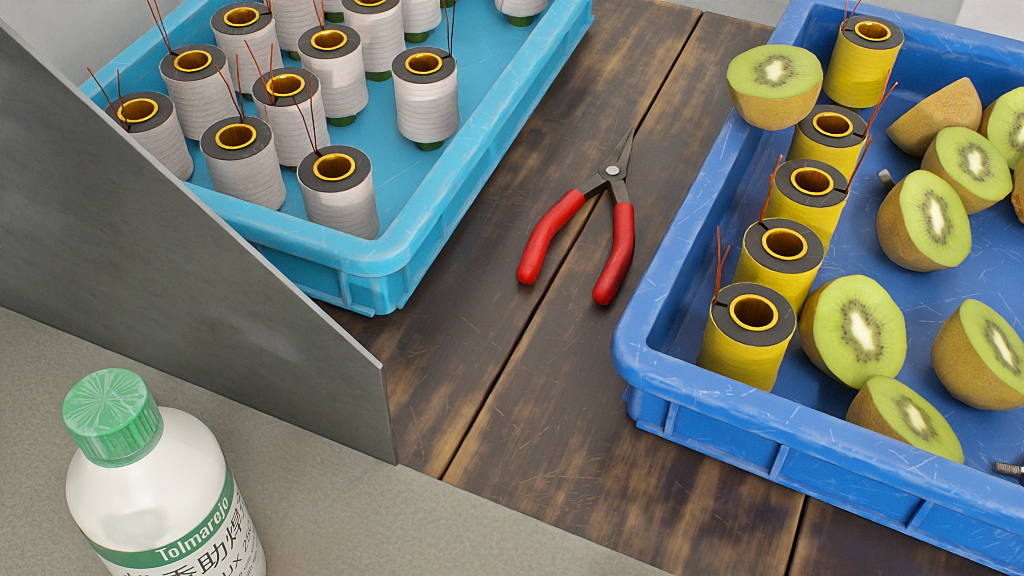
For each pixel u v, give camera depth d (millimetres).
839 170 536
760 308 448
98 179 384
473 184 585
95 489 322
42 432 468
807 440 405
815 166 511
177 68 566
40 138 380
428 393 496
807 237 474
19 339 508
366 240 481
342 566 421
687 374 425
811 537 442
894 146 619
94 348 504
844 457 402
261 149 517
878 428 418
